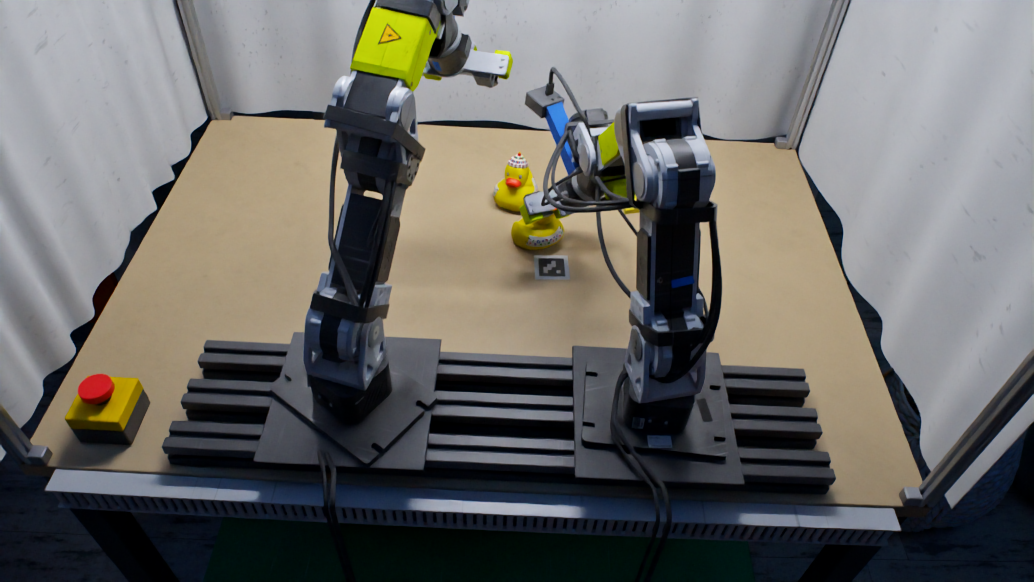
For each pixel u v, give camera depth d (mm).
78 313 1070
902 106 1096
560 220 1294
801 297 1188
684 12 1317
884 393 1059
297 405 937
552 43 1361
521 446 927
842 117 1296
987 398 864
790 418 979
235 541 1561
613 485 936
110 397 932
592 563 1563
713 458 917
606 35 1369
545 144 1452
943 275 971
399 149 814
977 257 910
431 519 925
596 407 955
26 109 945
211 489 914
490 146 1439
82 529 1802
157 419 977
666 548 1593
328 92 1457
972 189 911
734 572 1561
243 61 1405
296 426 926
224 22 1349
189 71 1382
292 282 1163
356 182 850
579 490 932
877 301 1168
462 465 912
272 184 1330
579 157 1010
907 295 1056
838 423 1020
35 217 955
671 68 1396
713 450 917
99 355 1046
